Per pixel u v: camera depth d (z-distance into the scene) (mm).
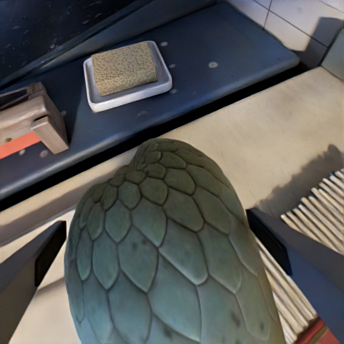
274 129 312
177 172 123
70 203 298
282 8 429
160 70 396
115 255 102
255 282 103
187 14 508
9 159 352
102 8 482
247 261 105
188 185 118
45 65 464
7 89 447
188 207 109
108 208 116
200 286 94
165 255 98
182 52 427
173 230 103
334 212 237
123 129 349
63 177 358
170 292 92
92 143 343
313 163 280
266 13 468
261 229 106
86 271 107
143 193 115
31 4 605
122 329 92
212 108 385
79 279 109
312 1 374
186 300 91
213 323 89
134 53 387
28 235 269
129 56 384
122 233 105
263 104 336
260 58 388
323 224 233
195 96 363
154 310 91
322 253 82
